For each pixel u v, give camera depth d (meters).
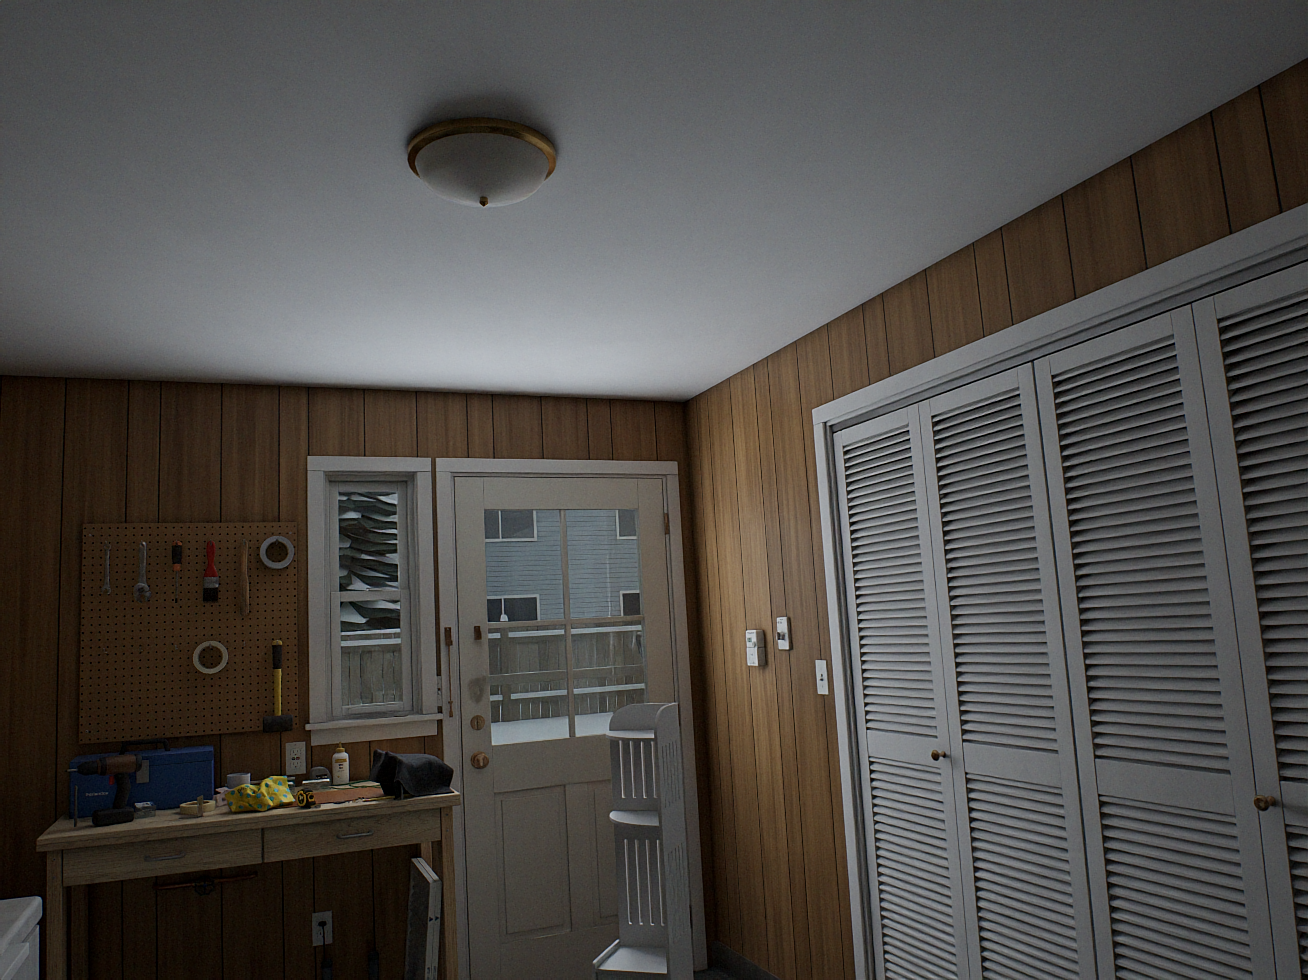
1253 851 1.824
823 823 3.196
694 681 4.043
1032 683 2.369
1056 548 2.298
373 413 3.695
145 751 3.156
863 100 1.807
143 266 2.387
